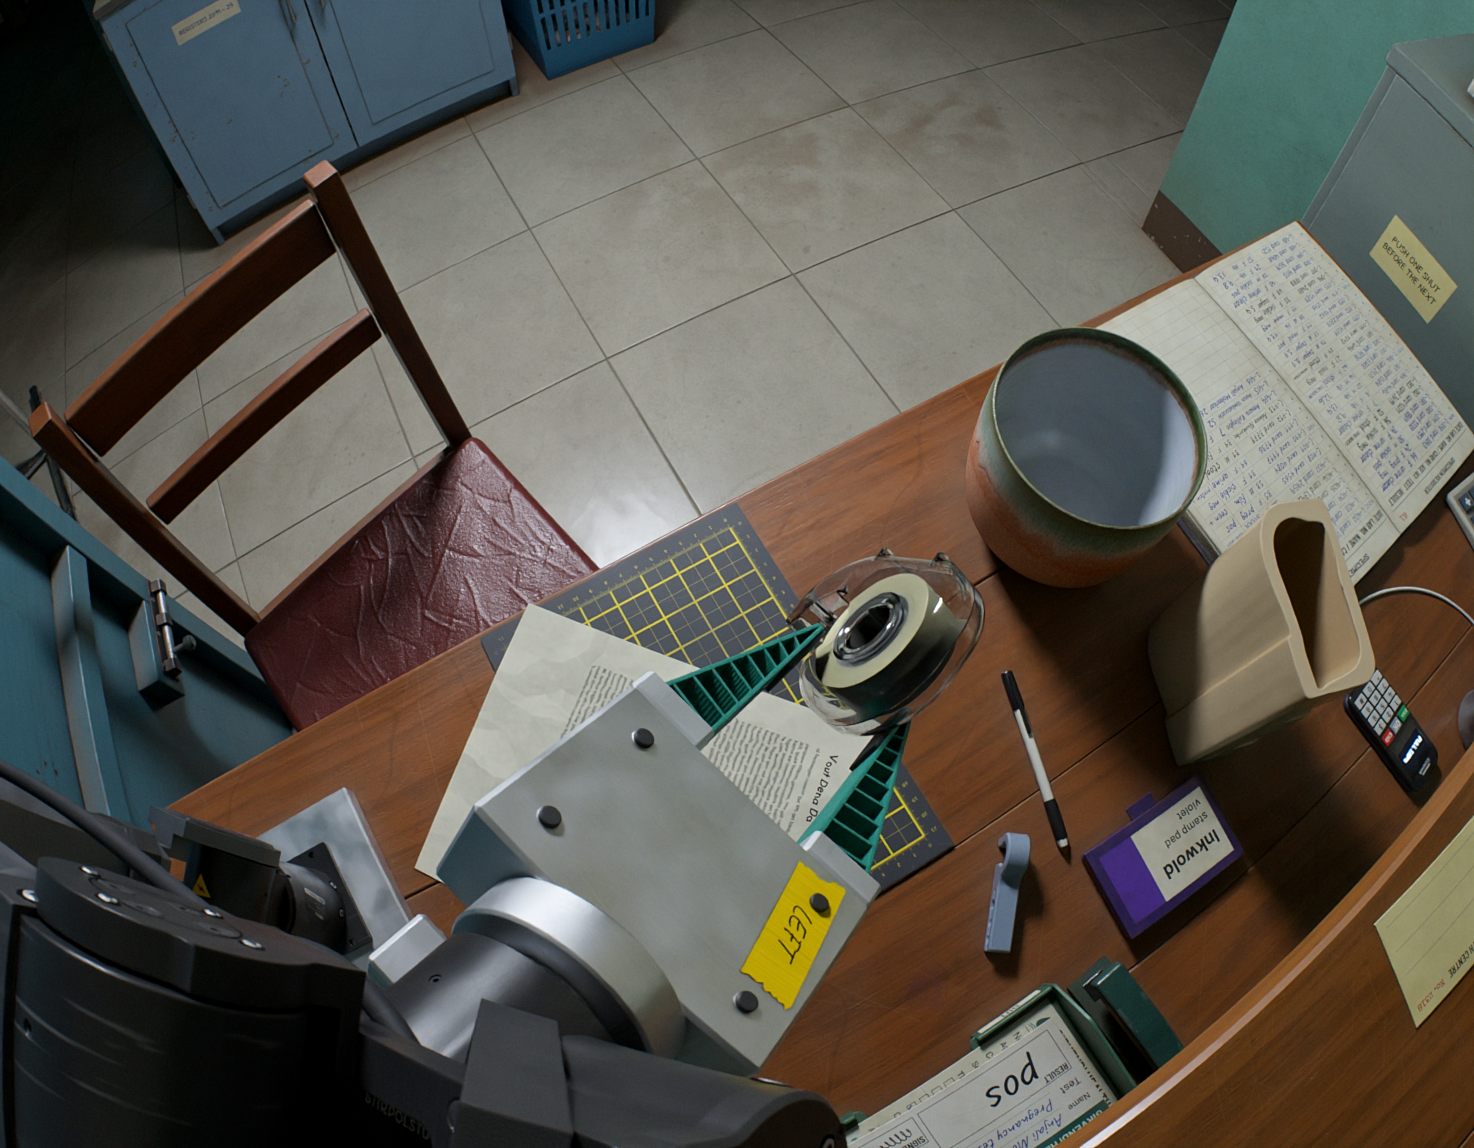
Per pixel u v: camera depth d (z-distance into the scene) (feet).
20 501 2.171
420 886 1.918
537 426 5.302
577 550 3.338
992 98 6.664
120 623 2.868
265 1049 0.348
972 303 5.736
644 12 6.523
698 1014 0.660
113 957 0.307
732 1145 0.384
